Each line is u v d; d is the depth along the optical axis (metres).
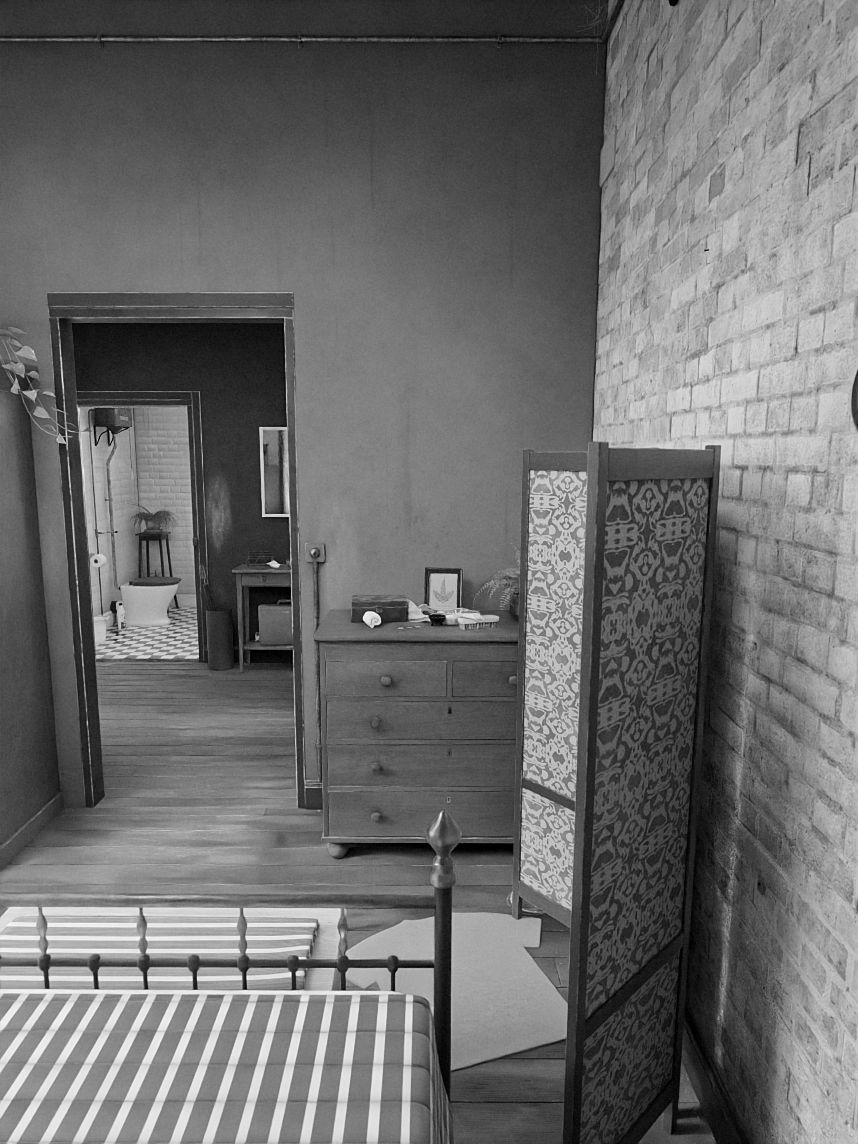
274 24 3.177
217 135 3.248
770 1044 1.654
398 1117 1.235
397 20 3.174
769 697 1.668
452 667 3.106
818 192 1.463
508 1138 1.929
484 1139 1.926
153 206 3.294
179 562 8.654
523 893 2.796
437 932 1.575
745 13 1.798
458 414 3.436
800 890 1.534
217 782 4.039
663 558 1.562
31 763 3.450
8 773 3.259
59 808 3.686
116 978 1.792
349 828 3.222
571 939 1.498
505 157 3.261
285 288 3.349
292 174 3.273
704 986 2.056
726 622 1.909
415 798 3.200
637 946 1.687
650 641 1.564
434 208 3.294
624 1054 1.704
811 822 1.491
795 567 1.548
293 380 3.407
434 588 3.441
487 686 3.120
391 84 3.214
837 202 1.392
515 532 3.523
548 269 3.335
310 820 3.620
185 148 3.256
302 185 3.280
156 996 1.513
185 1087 1.294
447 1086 1.634
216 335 5.968
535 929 2.778
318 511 3.508
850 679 1.346
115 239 3.316
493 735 3.154
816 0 1.468
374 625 3.234
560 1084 2.097
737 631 1.840
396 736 3.155
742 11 1.819
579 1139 1.580
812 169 1.488
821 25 1.453
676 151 2.293
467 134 3.246
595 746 1.439
